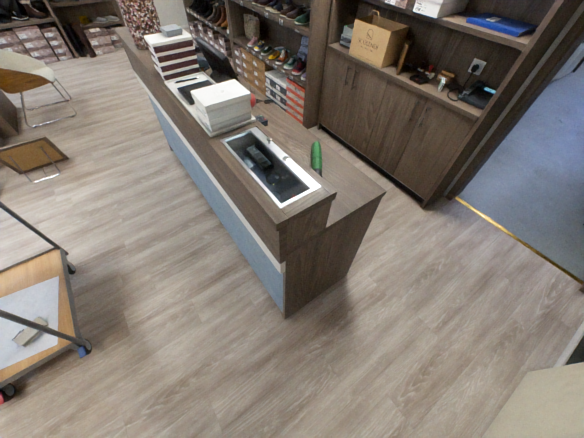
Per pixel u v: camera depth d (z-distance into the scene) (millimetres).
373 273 1912
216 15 3828
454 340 1631
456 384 1484
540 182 2548
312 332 1649
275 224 805
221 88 1072
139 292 1798
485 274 1919
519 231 2171
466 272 1927
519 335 1655
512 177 2588
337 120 2713
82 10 4256
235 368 1519
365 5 2205
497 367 1541
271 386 1466
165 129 2392
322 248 1203
